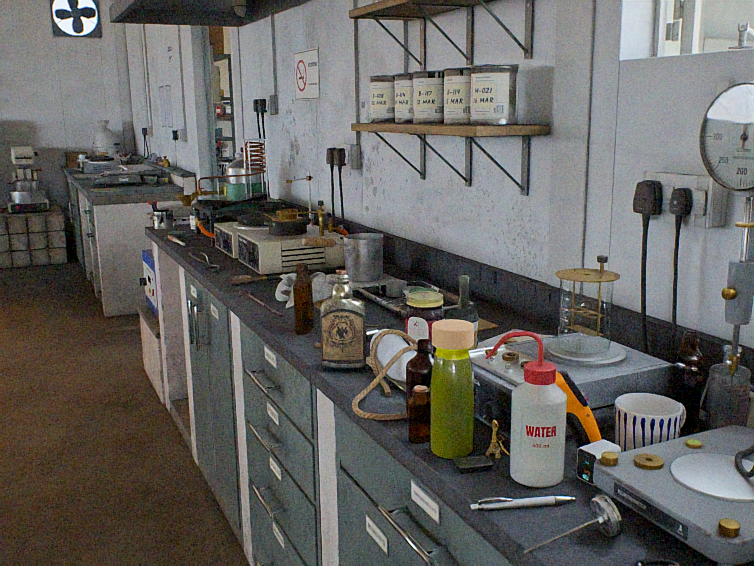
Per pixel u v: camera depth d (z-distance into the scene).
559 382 1.084
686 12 1.566
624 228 1.589
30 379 4.058
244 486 2.324
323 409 1.590
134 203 5.203
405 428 1.241
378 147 2.623
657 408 1.177
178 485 2.886
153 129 6.775
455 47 2.019
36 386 3.953
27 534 2.564
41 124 7.527
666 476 0.971
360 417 1.326
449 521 1.122
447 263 2.213
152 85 6.584
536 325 1.815
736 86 0.865
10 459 3.122
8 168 7.479
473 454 1.145
